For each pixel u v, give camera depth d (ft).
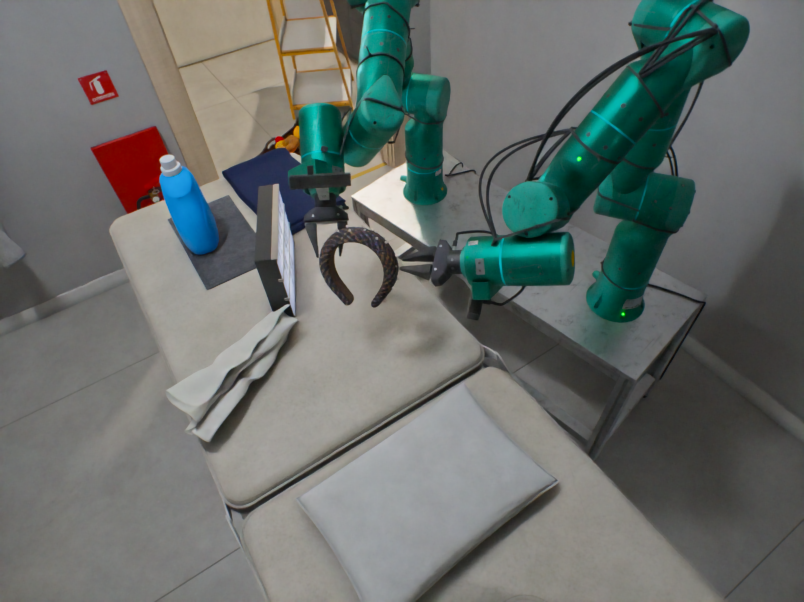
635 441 5.865
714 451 5.743
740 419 5.974
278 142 9.826
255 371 4.118
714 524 5.250
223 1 12.282
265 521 3.492
